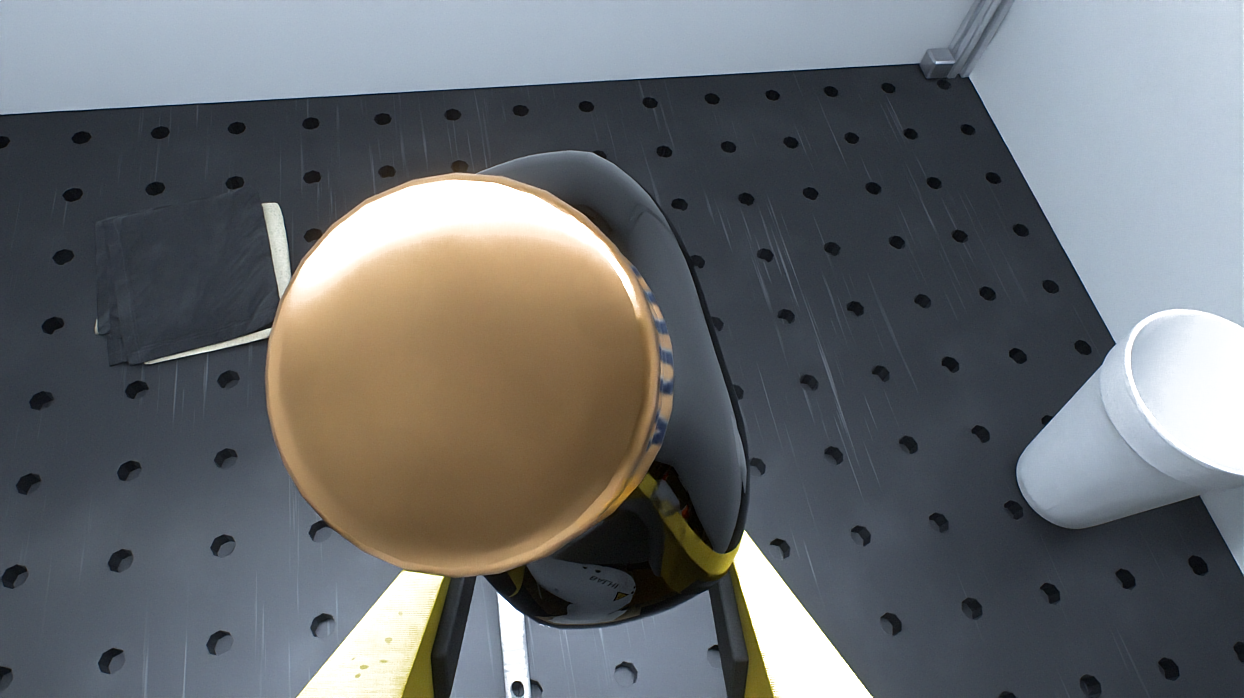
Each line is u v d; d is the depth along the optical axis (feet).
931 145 2.134
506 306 0.199
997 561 1.592
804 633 0.326
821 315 1.834
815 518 1.596
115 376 1.591
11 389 1.557
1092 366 1.842
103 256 1.701
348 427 0.203
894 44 2.204
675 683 1.421
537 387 0.197
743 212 1.957
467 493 0.198
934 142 2.140
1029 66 2.043
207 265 1.701
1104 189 1.856
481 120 2.015
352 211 0.209
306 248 1.781
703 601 1.496
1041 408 1.773
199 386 1.599
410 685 0.297
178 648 1.368
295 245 1.781
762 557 0.384
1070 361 1.842
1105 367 1.375
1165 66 1.666
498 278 0.200
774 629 0.329
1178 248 1.686
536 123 2.029
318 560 1.461
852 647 1.483
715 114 2.108
